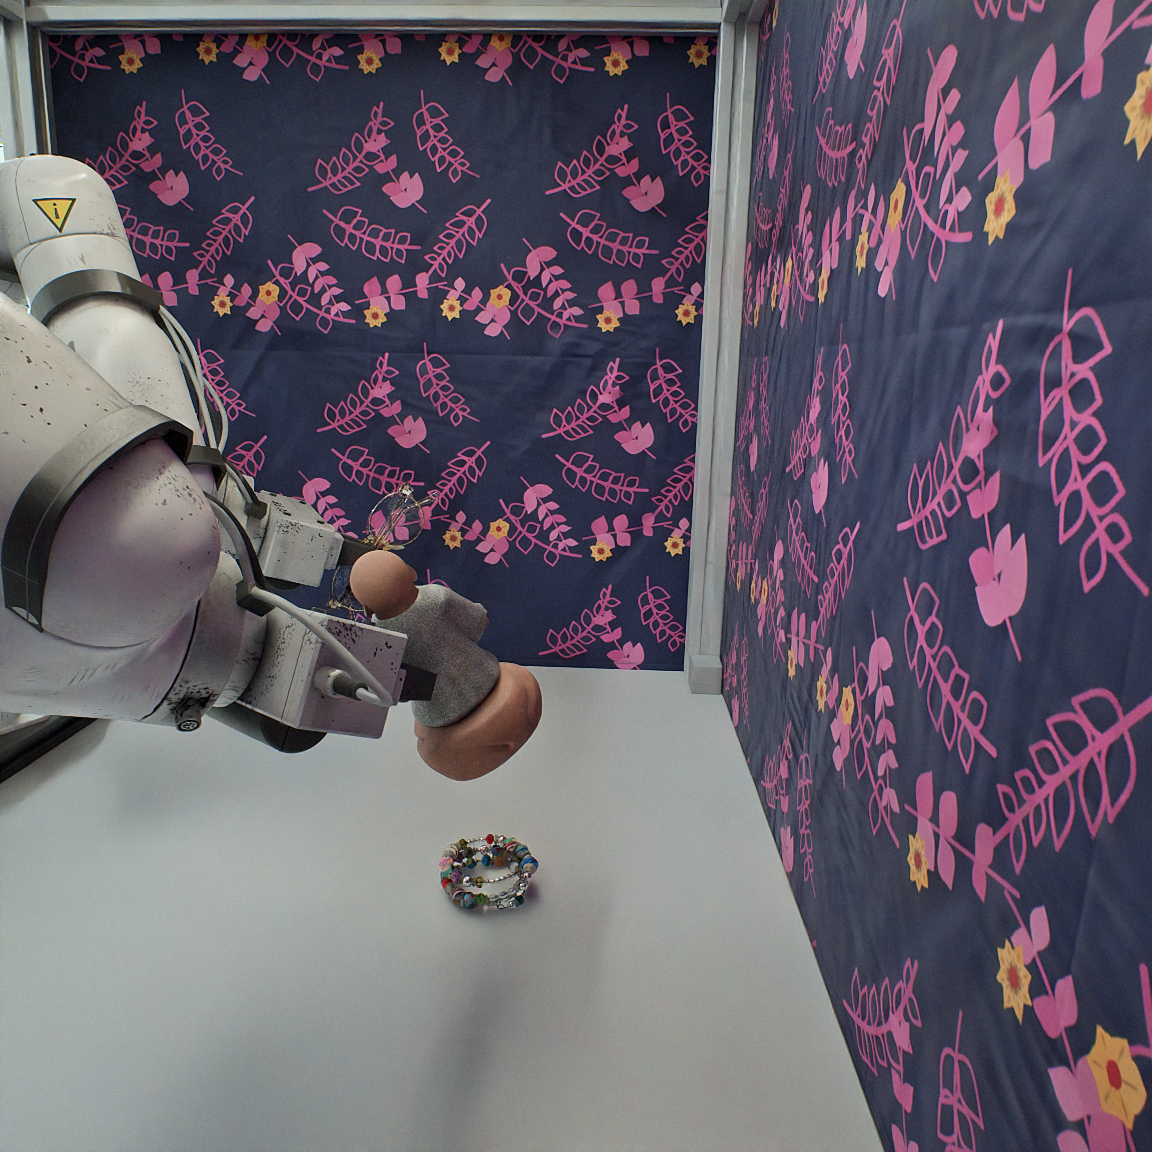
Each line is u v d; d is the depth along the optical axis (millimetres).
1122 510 234
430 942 546
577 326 984
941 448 365
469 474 1028
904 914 389
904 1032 383
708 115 929
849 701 488
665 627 1061
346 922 564
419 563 1055
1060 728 262
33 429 258
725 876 628
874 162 470
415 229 967
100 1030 463
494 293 980
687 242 959
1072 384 262
